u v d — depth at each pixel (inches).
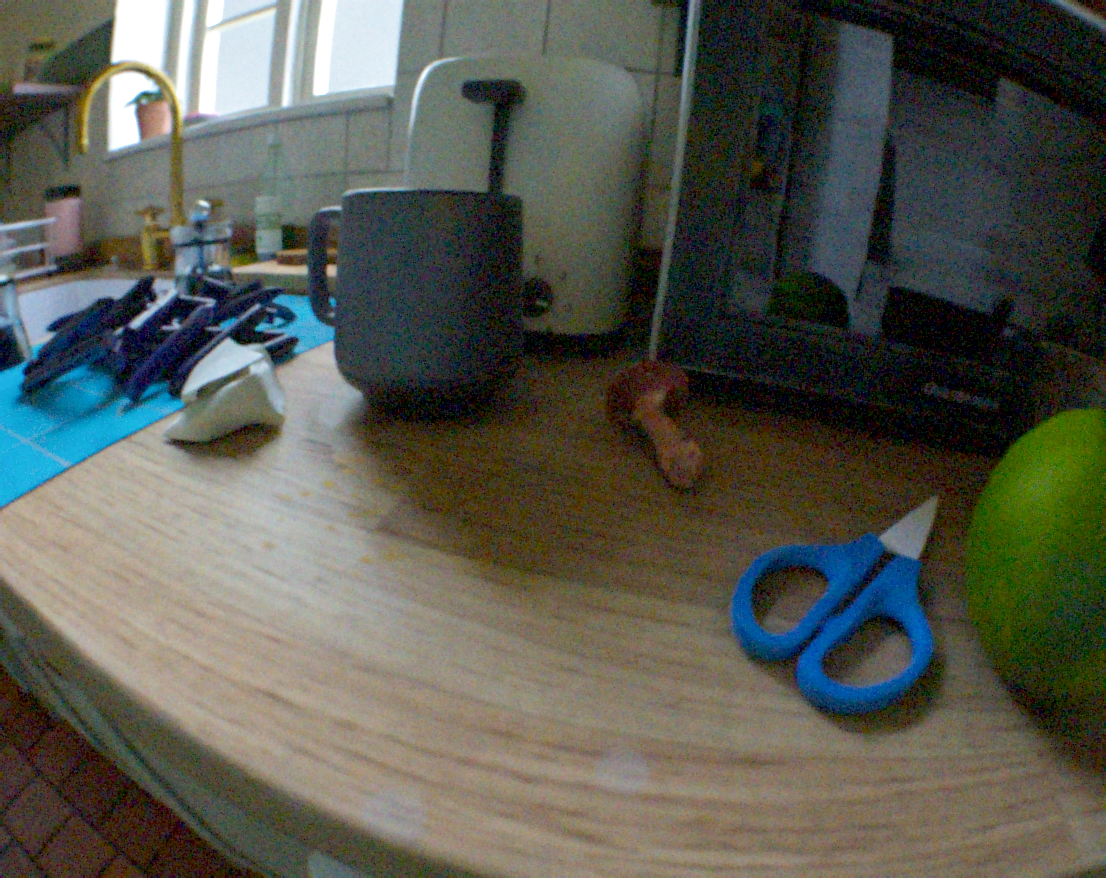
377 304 6.88
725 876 2.24
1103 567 2.30
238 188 27.71
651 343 10.05
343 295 7.20
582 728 3.34
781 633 4.33
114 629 3.28
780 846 2.40
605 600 4.70
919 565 4.91
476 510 5.93
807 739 3.20
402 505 5.85
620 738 3.27
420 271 6.70
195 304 11.15
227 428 6.89
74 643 2.99
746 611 4.29
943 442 9.54
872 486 7.30
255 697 3.13
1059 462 2.92
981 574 3.51
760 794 2.79
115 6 22.88
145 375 7.66
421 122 10.54
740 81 7.11
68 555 3.90
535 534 5.60
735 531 5.94
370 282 6.81
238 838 14.58
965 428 10.70
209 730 2.75
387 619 4.16
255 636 3.68
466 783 2.83
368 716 3.21
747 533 5.91
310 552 4.83
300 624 3.92
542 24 20.50
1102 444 2.61
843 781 2.81
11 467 4.96
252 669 3.36
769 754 3.11
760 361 9.07
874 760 2.93
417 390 7.36
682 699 3.63
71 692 12.06
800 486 7.14
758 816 2.63
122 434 6.43
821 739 3.19
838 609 4.63
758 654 3.97
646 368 7.66
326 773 2.71
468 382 7.60
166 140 26.43
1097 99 4.92
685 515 6.21
